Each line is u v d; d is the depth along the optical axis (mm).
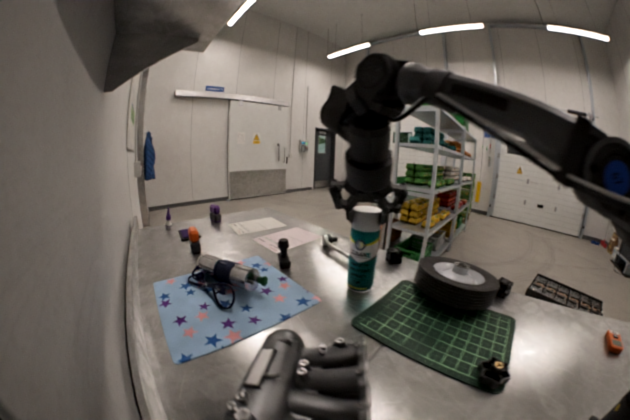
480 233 3551
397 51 5896
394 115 271
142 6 180
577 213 3012
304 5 4418
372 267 464
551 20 2158
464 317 360
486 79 4269
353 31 5834
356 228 448
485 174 4845
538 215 3833
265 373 185
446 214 2473
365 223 436
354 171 319
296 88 6219
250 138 5449
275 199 5754
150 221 3393
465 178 3054
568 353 180
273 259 613
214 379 222
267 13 4695
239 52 4668
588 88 2202
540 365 191
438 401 196
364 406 164
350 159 326
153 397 139
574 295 1176
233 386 219
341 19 5138
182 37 329
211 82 4422
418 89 206
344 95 295
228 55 4493
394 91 238
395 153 1979
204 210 4378
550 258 2295
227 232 793
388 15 4653
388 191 366
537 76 3222
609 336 135
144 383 138
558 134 107
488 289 344
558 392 123
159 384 181
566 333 226
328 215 4453
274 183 6271
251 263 574
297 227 896
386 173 318
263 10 4514
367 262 454
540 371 179
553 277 1788
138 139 2753
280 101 5790
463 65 4606
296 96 6291
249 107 5212
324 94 7047
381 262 621
